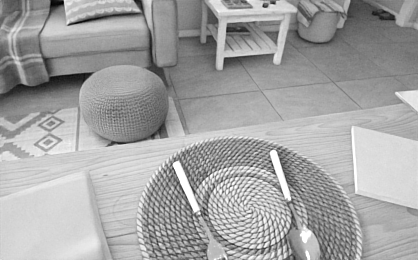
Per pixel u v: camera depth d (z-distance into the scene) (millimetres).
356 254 379
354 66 2470
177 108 1875
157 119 1539
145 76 1568
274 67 2373
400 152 529
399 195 452
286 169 491
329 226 412
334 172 498
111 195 437
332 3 2693
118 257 366
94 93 1445
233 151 514
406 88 2250
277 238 392
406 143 550
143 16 1897
